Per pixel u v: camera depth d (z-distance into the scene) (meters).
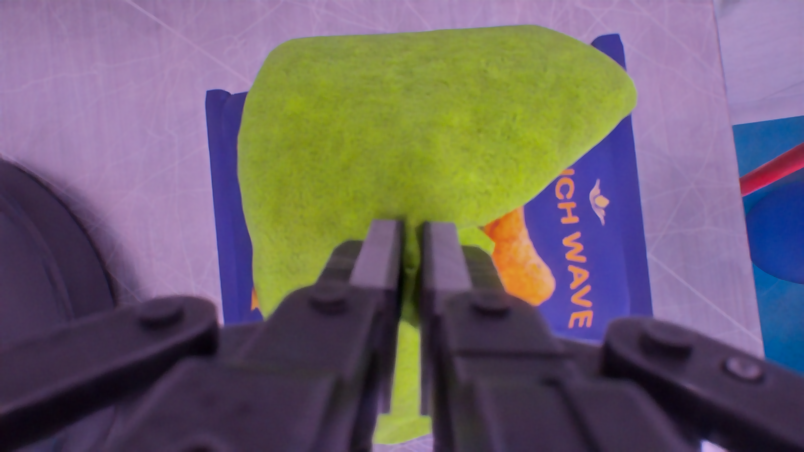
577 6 0.164
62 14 0.186
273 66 0.131
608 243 0.132
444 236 0.084
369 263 0.070
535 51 0.127
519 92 0.116
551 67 0.121
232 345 0.054
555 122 0.112
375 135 0.108
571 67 0.122
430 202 0.095
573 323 0.126
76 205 0.185
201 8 0.180
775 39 0.600
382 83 0.122
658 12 0.161
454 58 0.129
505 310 0.052
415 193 0.094
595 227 0.130
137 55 0.183
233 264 0.150
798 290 0.979
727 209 0.158
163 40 0.181
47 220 0.170
